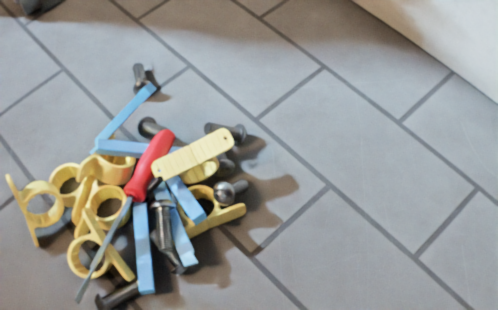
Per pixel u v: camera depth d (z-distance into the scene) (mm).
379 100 528
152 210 440
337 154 500
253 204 478
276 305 435
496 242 454
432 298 433
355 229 464
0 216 479
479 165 491
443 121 515
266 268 450
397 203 475
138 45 571
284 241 461
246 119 521
